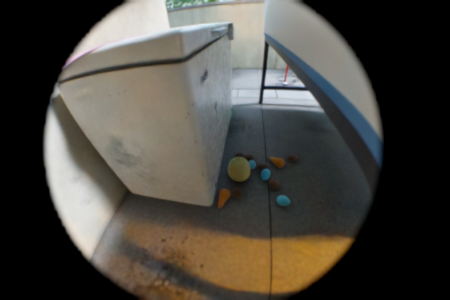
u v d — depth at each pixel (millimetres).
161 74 357
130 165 689
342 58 217
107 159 700
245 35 2506
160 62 351
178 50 312
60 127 547
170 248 726
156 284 600
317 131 1317
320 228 722
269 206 857
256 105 1756
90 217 711
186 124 452
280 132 1348
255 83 2286
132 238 768
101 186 790
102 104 459
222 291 572
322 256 618
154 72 356
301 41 406
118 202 922
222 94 896
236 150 1222
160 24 1186
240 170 900
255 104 1776
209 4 2244
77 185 643
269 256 662
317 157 1090
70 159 606
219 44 699
